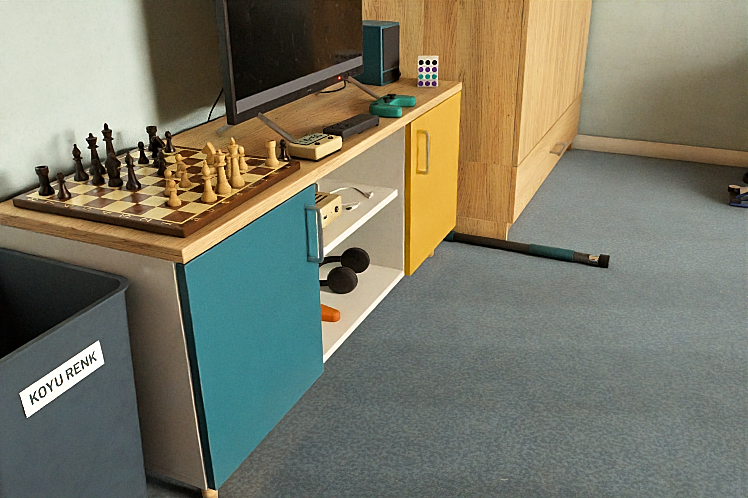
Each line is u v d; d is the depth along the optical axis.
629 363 1.726
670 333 1.849
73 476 1.036
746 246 2.338
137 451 1.164
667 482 1.357
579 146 3.357
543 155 2.617
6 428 0.904
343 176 1.925
